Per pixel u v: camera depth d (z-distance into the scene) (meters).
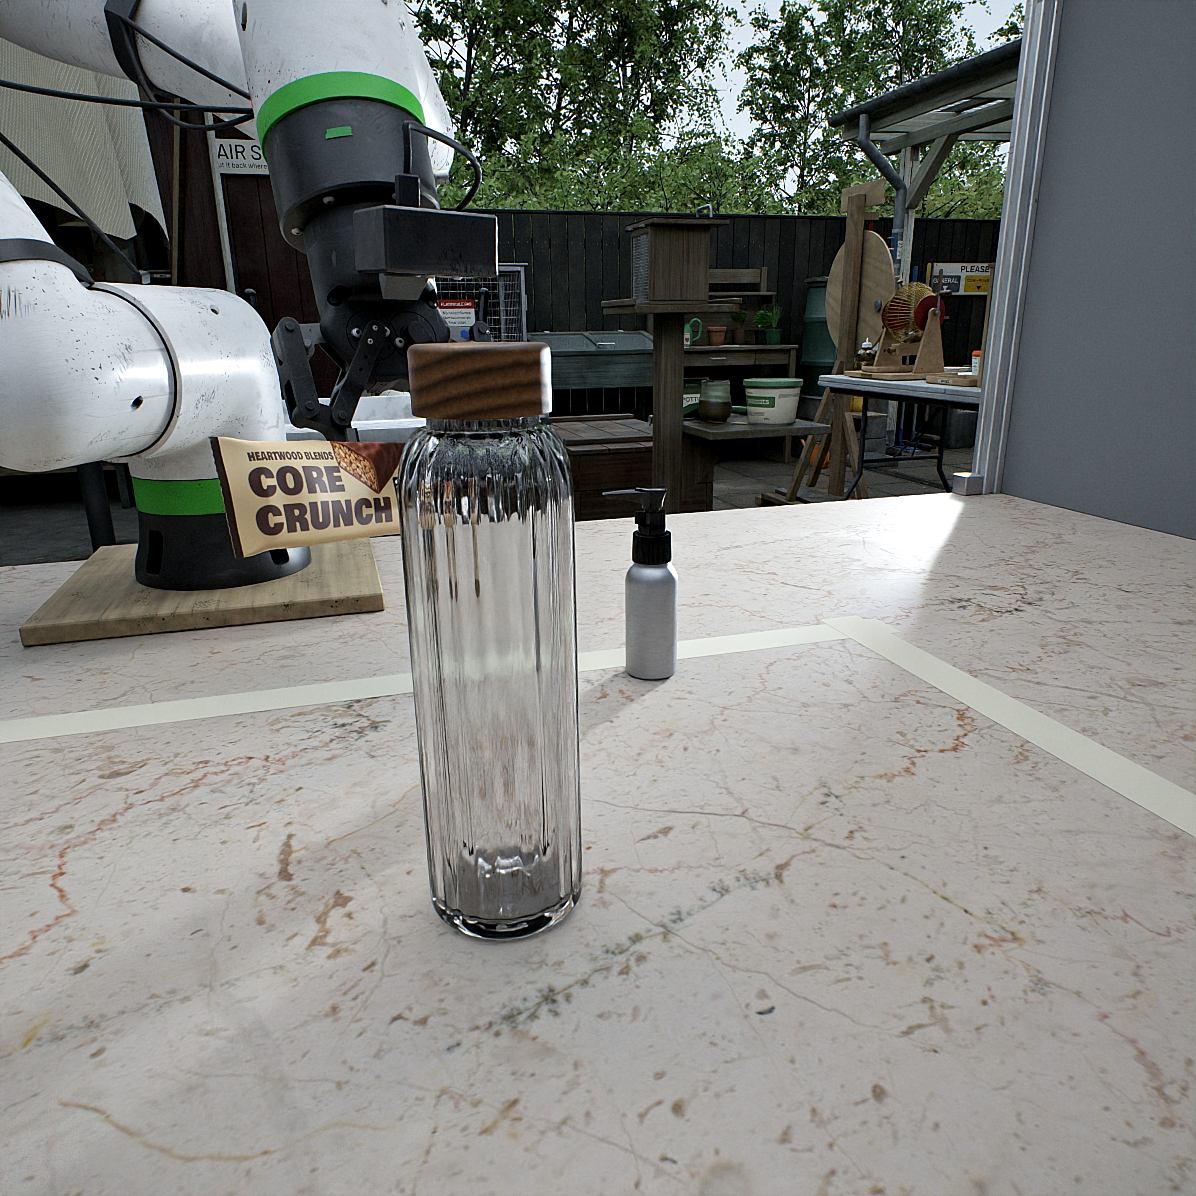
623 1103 0.275
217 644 0.682
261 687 0.599
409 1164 0.256
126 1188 0.251
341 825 0.432
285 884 0.386
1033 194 1.106
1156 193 0.956
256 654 0.660
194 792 0.464
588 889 0.380
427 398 0.294
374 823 0.433
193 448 0.737
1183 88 0.915
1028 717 0.536
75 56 0.698
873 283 4.259
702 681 0.598
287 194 0.517
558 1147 0.261
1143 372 0.993
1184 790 0.451
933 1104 0.274
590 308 6.215
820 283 6.086
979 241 6.933
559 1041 0.300
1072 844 0.407
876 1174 0.251
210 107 0.614
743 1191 0.247
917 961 0.335
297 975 0.332
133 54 0.654
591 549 0.953
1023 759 0.486
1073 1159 0.255
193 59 0.660
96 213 1.394
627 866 0.396
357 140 0.506
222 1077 0.287
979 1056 0.291
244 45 0.528
